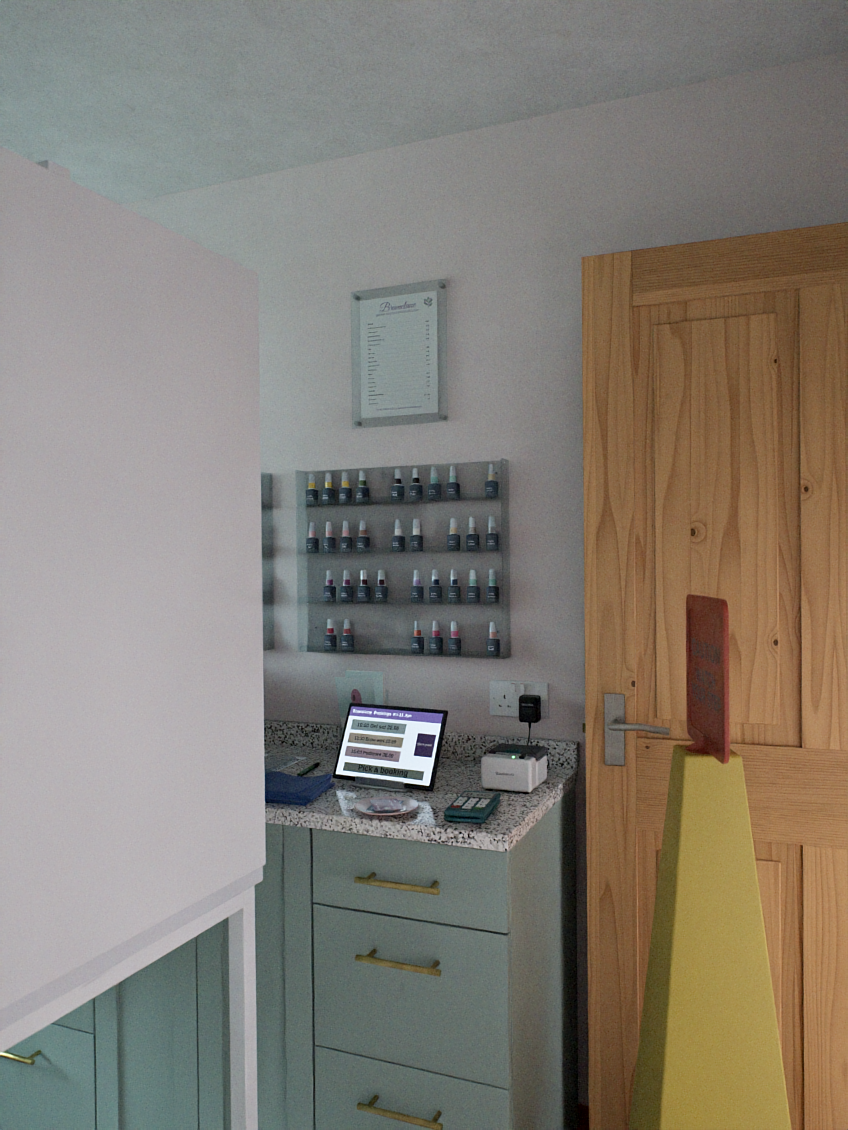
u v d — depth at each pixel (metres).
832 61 1.831
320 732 2.289
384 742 1.913
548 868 1.818
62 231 1.112
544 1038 1.783
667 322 1.810
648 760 1.827
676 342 1.800
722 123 1.916
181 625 1.313
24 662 1.056
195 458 1.344
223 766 1.402
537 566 2.091
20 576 1.051
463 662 2.167
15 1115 2.033
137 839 1.227
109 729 1.180
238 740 1.438
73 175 2.362
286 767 2.079
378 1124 1.671
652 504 1.826
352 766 1.924
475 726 2.157
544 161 2.069
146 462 1.247
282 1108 1.762
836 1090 1.710
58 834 1.101
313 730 2.297
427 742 1.866
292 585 2.352
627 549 1.836
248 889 1.488
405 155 2.206
